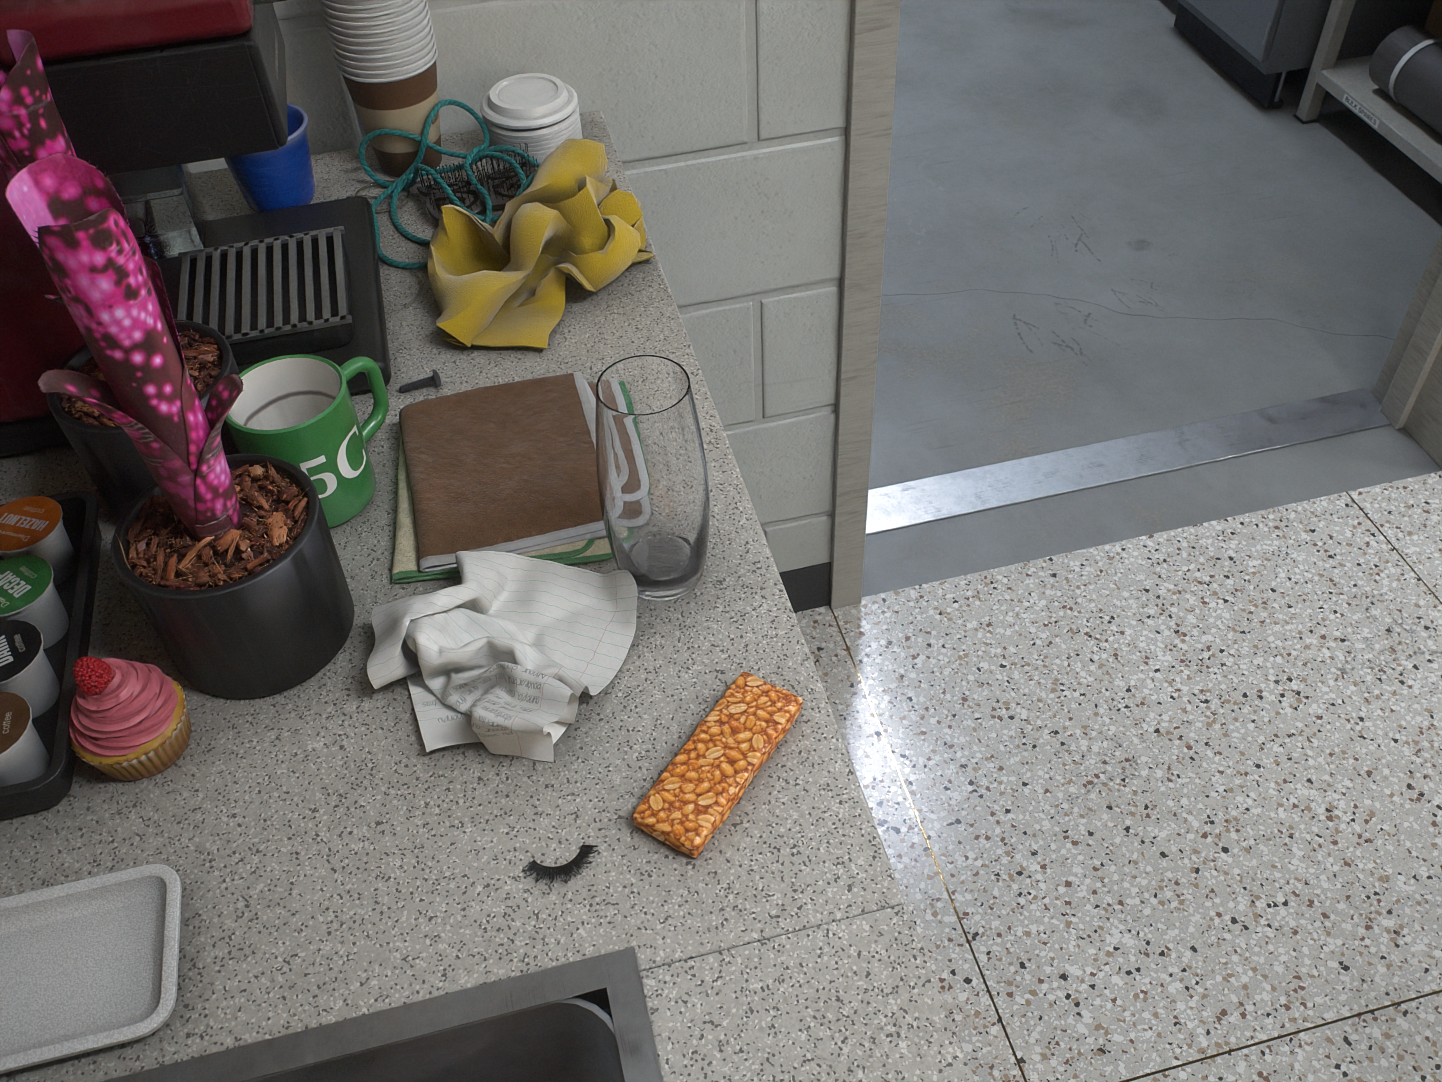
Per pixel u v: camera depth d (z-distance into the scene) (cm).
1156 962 159.6
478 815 72.5
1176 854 169.8
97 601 84.8
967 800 176.6
